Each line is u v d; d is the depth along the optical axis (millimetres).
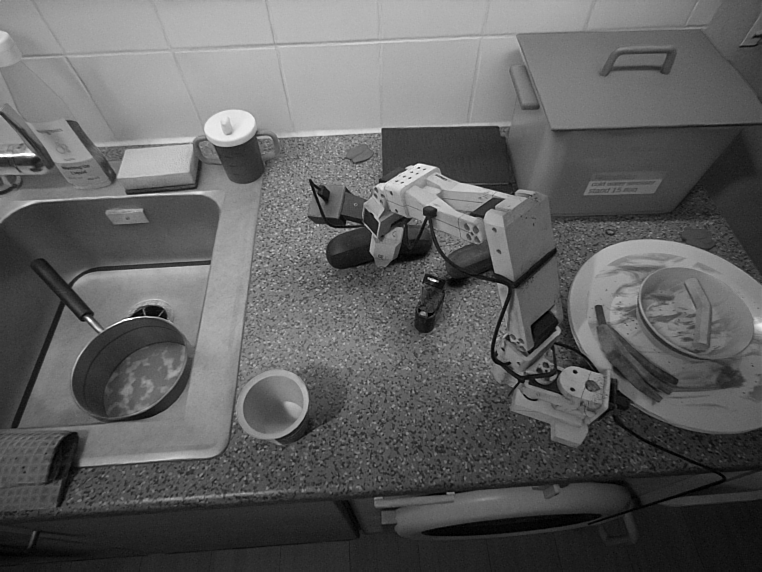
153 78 686
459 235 394
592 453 484
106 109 723
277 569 1206
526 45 621
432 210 400
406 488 471
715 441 490
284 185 716
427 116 773
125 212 719
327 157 752
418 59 688
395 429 501
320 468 479
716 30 687
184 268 824
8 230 689
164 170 682
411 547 1231
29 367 704
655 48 550
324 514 721
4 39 532
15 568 1214
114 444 491
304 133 783
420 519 744
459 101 752
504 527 990
